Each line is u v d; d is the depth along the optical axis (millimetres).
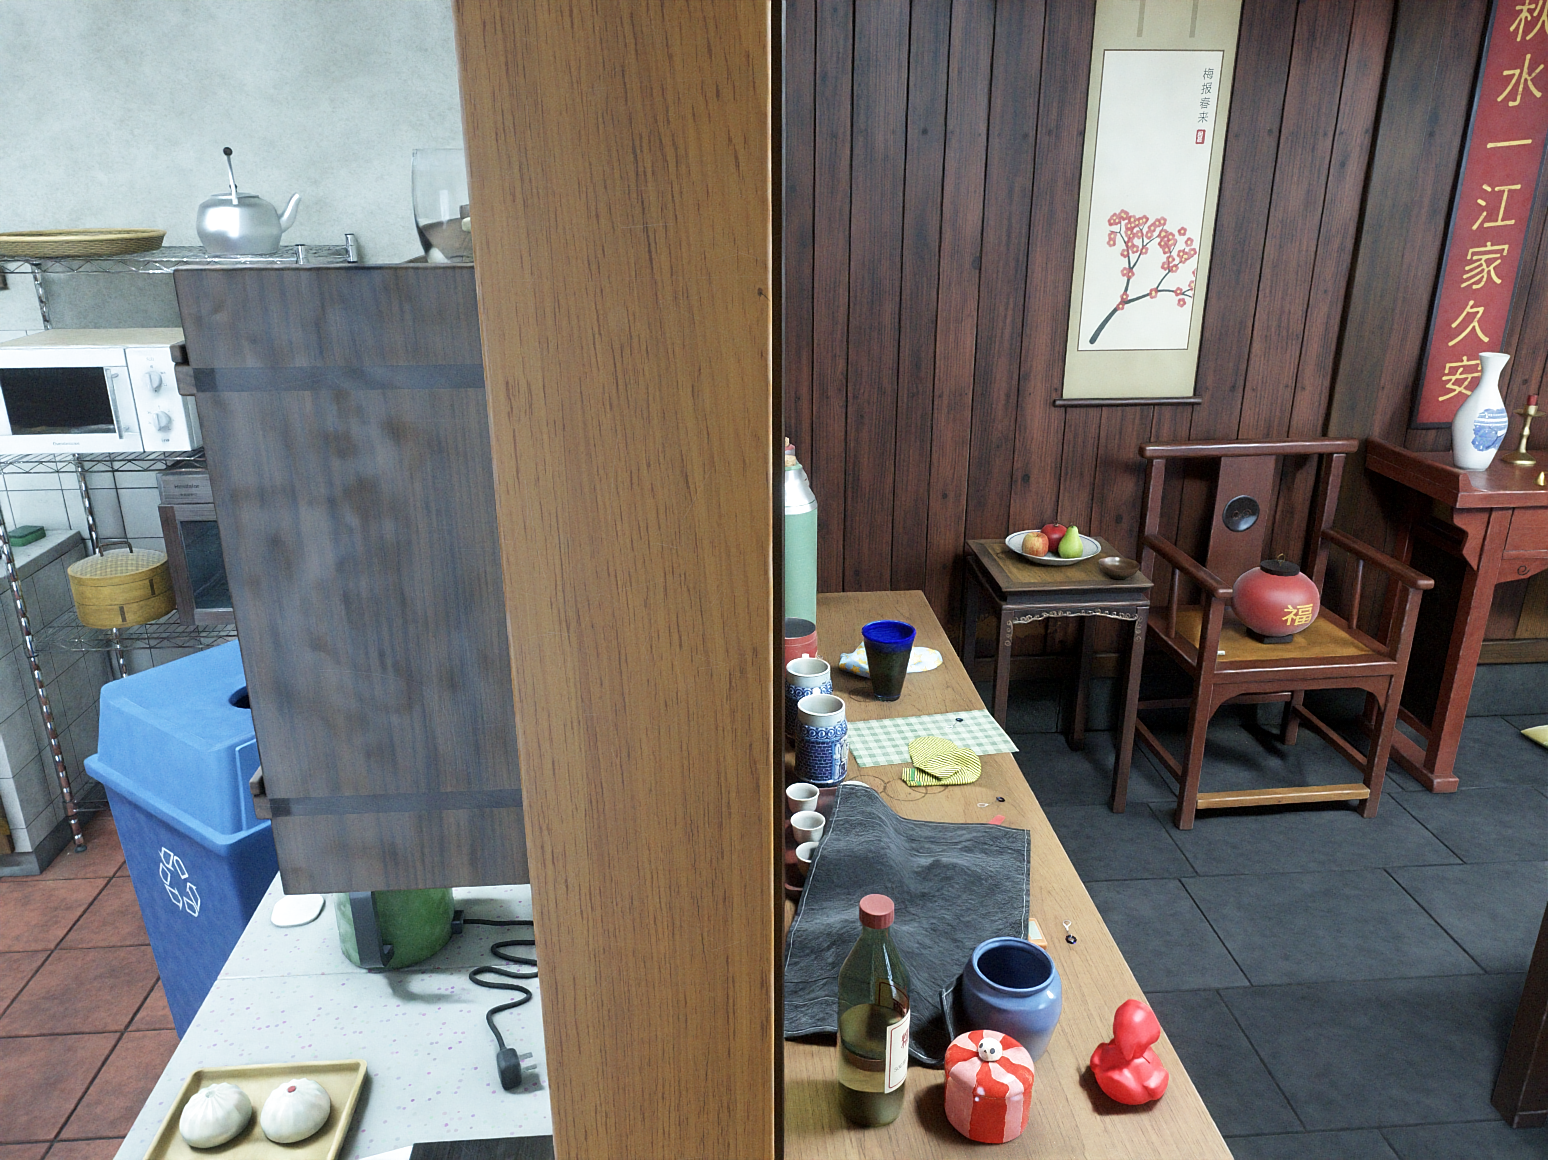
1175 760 3327
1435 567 3436
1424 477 3239
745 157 538
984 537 3547
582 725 634
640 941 686
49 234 2922
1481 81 3173
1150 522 3388
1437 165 3261
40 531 3206
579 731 635
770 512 600
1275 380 3445
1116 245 3261
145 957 2737
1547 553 3210
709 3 515
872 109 3094
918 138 3129
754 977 702
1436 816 3318
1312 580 3518
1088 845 3180
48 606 3124
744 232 550
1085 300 3308
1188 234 3265
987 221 3219
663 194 541
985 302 3297
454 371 748
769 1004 710
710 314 562
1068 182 3199
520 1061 1346
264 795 845
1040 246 3254
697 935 688
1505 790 3454
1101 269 3281
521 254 546
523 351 561
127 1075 2384
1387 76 3148
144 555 3079
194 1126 1212
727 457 588
